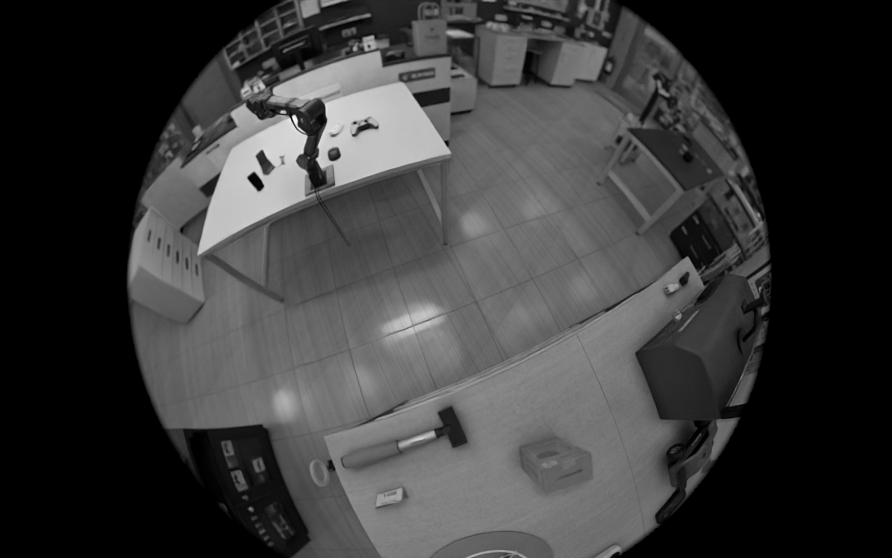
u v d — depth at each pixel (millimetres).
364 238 1760
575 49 2336
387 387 1335
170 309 1163
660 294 519
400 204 1893
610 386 432
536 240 1758
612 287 1600
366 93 1302
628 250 1740
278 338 1433
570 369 452
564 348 471
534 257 1697
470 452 390
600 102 2976
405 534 309
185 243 1486
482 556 281
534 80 3124
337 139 1067
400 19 1916
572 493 339
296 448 1136
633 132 1397
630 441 374
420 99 1637
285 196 907
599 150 2312
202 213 1983
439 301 1560
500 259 1688
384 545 292
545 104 2717
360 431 402
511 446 393
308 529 871
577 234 1790
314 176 848
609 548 240
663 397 373
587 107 2812
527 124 2441
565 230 1803
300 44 897
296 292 1577
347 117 1164
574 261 1687
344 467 349
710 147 1757
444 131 2018
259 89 988
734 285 346
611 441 380
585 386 435
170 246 1214
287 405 1251
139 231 843
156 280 934
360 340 1449
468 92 2234
